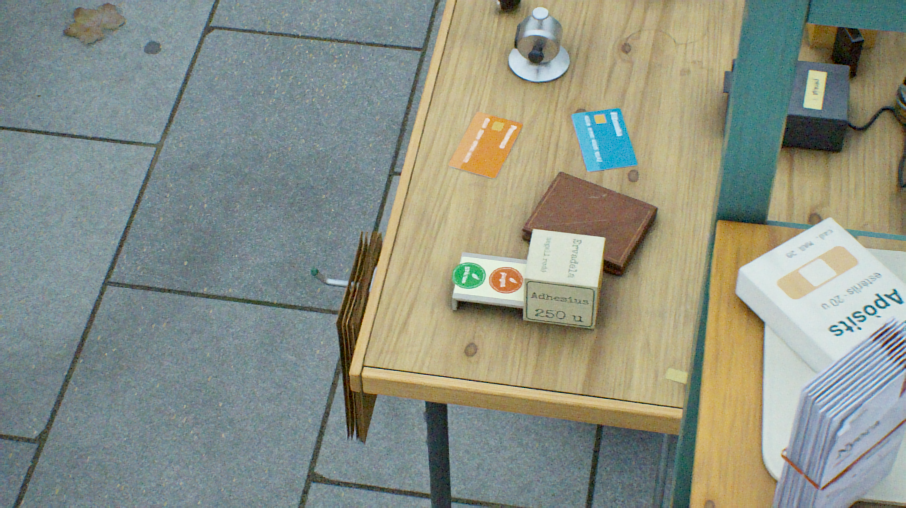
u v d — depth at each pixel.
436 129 1.774
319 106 2.844
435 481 1.916
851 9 0.911
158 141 2.800
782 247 0.997
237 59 2.924
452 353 1.581
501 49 1.851
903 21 0.911
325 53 2.929
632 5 1.892
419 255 1.661
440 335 1.595
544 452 2.380
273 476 2.366
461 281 1.612
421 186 1.721
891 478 0.920
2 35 2.978
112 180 2.743
